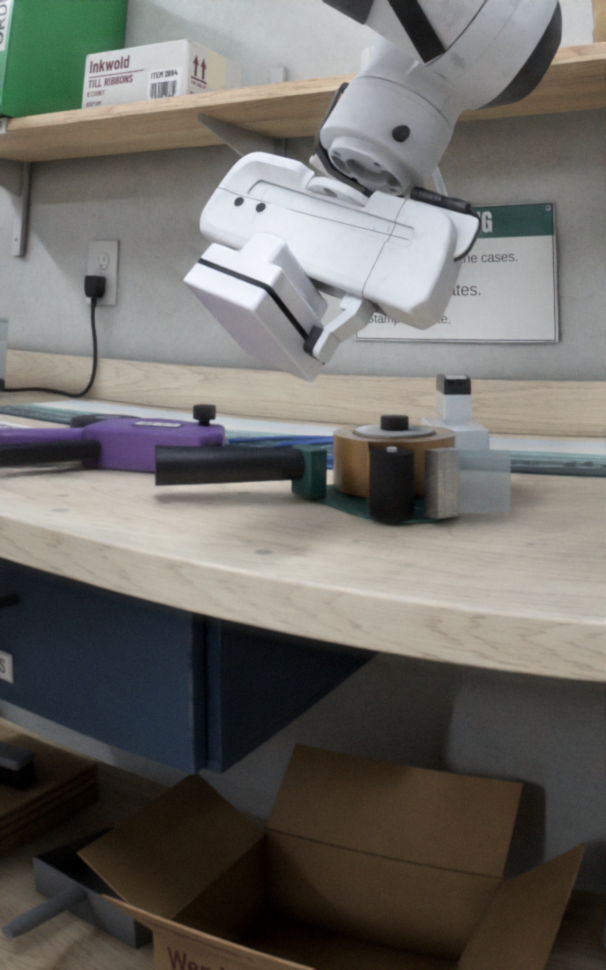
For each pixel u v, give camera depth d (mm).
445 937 714
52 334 1450
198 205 1364
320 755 902
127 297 1391
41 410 1147
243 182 616
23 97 1279
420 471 673
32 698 575
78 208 1482
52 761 1049
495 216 1135
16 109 1263
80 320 1427
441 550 527
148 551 512
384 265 530
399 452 614
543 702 961
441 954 709
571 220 1093
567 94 1021
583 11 1146
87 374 1366
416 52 549
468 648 411
